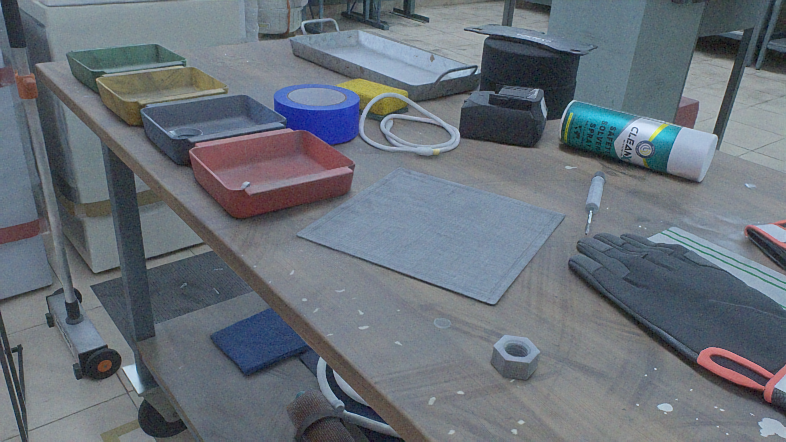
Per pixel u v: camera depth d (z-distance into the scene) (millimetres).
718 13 2403
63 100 1023
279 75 1152
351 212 704
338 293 574
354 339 519
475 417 453
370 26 5678
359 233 665
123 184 1210
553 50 991
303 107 853
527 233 689
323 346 525
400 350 511
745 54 2666
